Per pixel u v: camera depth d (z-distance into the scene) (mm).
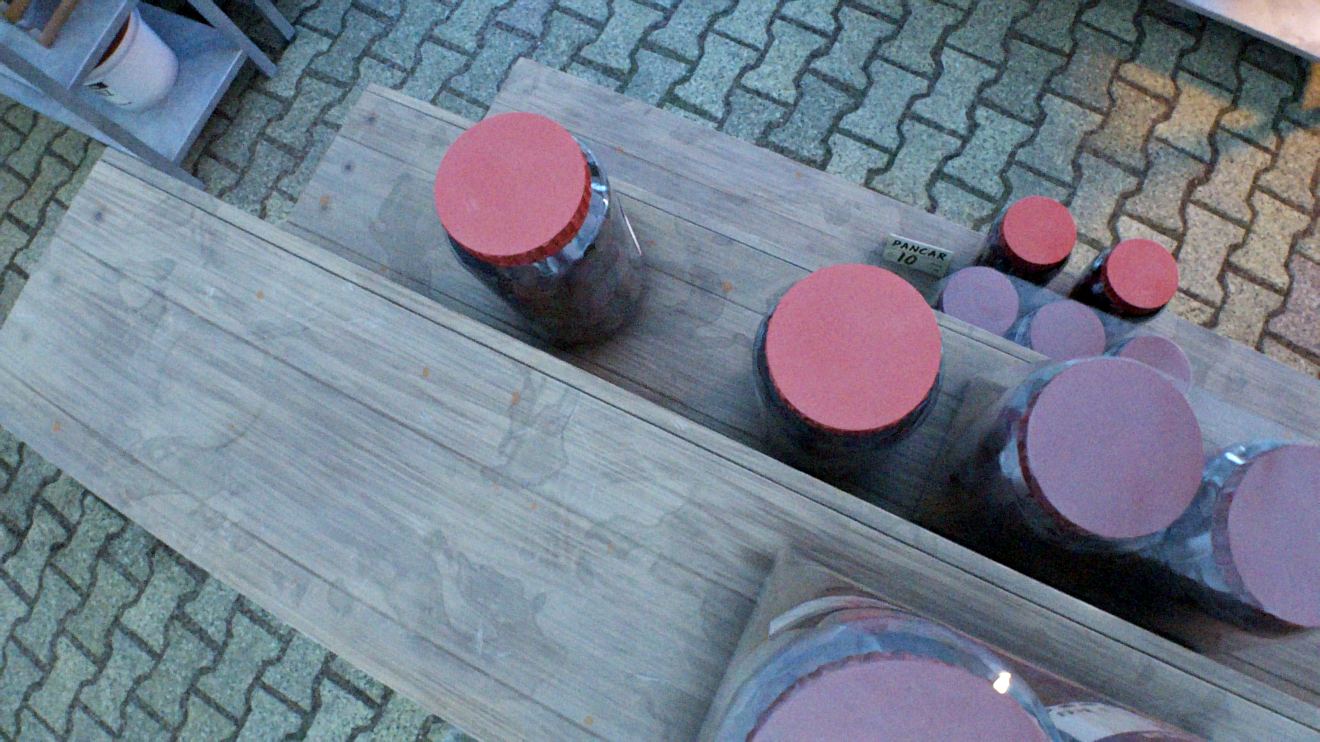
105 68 1784
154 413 570
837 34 1991
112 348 586
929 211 1858
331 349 567
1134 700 464
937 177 1876
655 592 507
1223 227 1779
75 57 1601
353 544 533
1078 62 1908
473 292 839
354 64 2110
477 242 592
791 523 509
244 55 2005
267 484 548
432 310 568
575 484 528
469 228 595
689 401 790
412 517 533
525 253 588
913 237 1069
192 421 565
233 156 2079
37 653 1811
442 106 2046
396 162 885
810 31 2000
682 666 495
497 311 831
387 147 890
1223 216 1790
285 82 2119
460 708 501
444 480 537
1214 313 1740
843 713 260
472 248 591
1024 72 1915
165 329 585
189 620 1797
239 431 560
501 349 556
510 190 600
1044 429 518
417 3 2134
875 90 1940
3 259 2091
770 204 1099
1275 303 1727
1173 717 459
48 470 1922
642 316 815
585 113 1159
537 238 588
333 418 555
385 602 521
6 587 1859
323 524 538
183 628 1792
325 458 549
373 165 887
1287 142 1811
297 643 1759
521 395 546
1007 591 489
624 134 1145
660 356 803
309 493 544
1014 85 1909
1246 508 493
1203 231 1782
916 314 548
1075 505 505
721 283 815
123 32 1764
